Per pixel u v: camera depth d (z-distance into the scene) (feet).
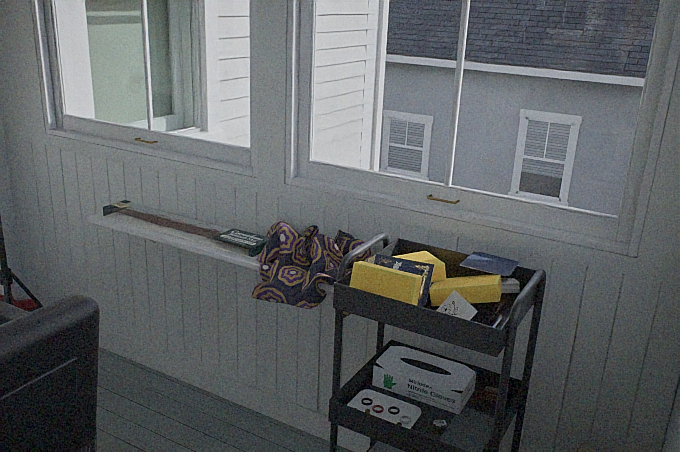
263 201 6.665
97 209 8.004
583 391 5.507
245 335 7.331
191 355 7.885
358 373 5.469
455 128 5.605
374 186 6.133
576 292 5.300
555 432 5.743
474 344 4.304
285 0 5.906
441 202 5.835
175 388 7.897
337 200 6.226
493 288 4.609
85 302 3.941
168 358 8.066
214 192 6.967
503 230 5.478
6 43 8.012
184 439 7.022
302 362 7.013
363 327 6.475
